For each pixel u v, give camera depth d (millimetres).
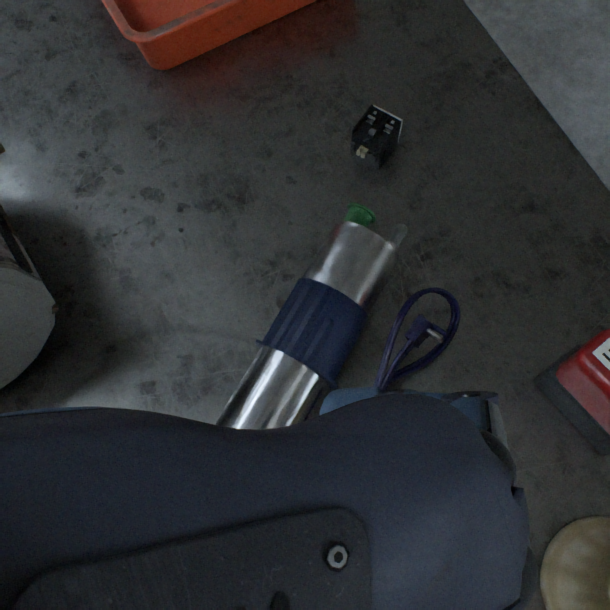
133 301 432
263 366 361
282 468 75
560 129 472
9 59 512
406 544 77
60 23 524
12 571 55
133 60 507
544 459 387
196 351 418
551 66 1664
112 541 60
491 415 113
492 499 86
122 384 412
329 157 469
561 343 413
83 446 66
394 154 469
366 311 381
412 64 498
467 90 487
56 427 67
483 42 504
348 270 371
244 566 65
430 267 435
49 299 359
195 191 462
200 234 449
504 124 475
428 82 491
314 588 68
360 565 72
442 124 477
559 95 1631
